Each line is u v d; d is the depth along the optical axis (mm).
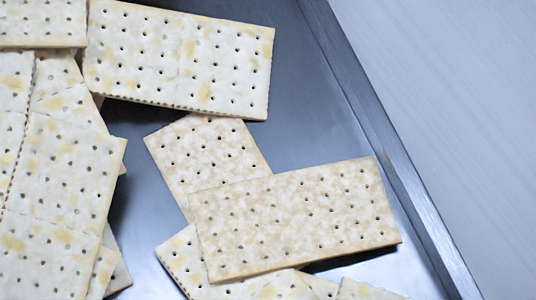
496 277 825
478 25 871
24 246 738
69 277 742
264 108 798
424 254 778
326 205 775
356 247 765
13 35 756
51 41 758
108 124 801
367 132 791
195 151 791
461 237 832
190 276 759
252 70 801
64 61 769
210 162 789
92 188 751
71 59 770
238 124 795
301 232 767
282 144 797
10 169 746
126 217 785
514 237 832
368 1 876
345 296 743
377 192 781
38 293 737
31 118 746
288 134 798
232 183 778
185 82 788
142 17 788
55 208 745
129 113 803
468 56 865
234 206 772
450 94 858
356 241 766
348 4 876
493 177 843
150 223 784
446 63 864
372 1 876
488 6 875
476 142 849
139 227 783
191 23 795
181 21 794
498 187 841
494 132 851
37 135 746
